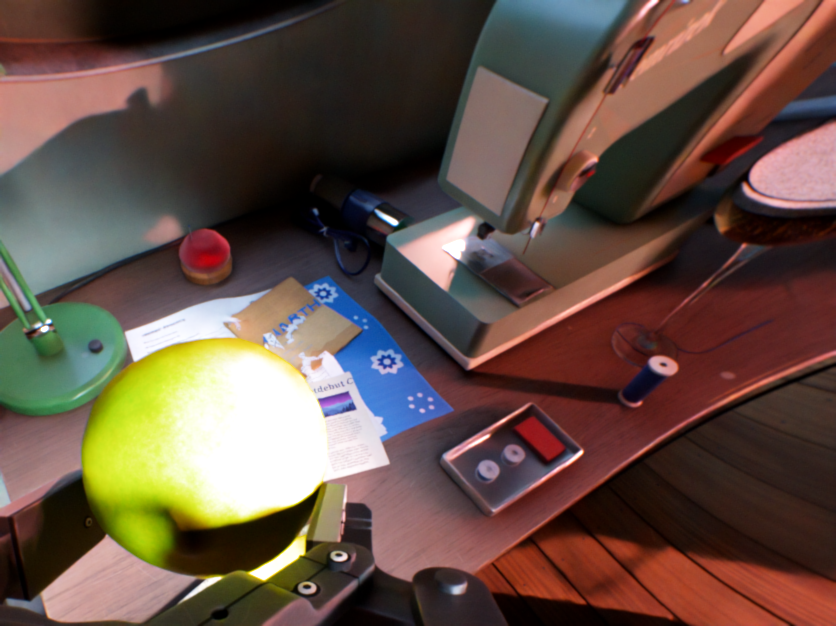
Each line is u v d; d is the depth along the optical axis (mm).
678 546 1212
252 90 576
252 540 109
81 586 420
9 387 515
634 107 397
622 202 547
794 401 1441
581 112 363
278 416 107
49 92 485
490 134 402
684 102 481
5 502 887
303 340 563
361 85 647
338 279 628
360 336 572
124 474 104
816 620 1138
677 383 532
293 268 641
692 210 564
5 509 106
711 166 551
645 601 1140
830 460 1341
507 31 376
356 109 669
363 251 658
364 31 605
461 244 544
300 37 568
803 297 588
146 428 102
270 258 652
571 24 351
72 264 619
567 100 354
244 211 701
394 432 500
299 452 110
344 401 521
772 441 1373
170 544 106
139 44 526
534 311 514
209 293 617
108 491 107
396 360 552
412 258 533
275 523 110
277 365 120
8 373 524
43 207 548
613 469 476
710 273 622
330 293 613
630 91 381
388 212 607
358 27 598
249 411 104
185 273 622
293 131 644
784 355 547
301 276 632
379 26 612
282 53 567
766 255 629
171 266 646
